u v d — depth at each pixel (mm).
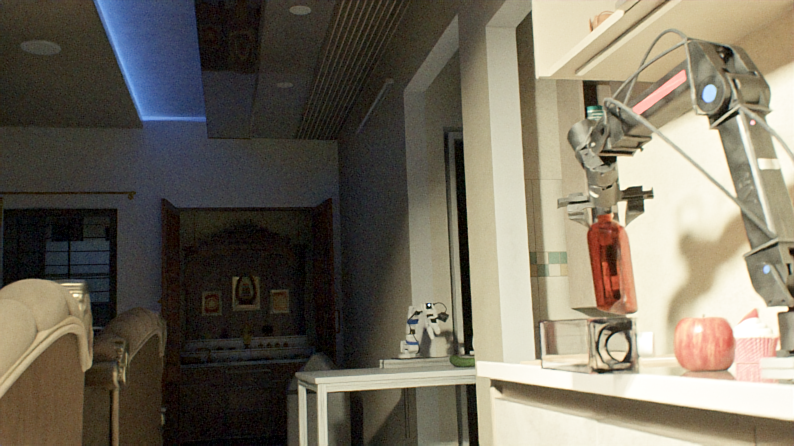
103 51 5059
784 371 934
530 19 3370
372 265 5530
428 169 4465
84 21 4580
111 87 5766
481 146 3127
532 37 3361
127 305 6626
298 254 8094
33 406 1660
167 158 6855
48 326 1700
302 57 5078
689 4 1373
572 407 1281
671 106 1221
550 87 3348
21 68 5292
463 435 4308
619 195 1451
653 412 1001
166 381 6209
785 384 745
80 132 6728
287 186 7048
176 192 6833
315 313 6911
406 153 4451
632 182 1970
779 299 997
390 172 4881
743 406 786
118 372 3031
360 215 6008
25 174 6588
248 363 7383
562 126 3282
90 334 2106
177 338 6635
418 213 4419
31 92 5796
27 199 6565
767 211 1016
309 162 7121
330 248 6483
